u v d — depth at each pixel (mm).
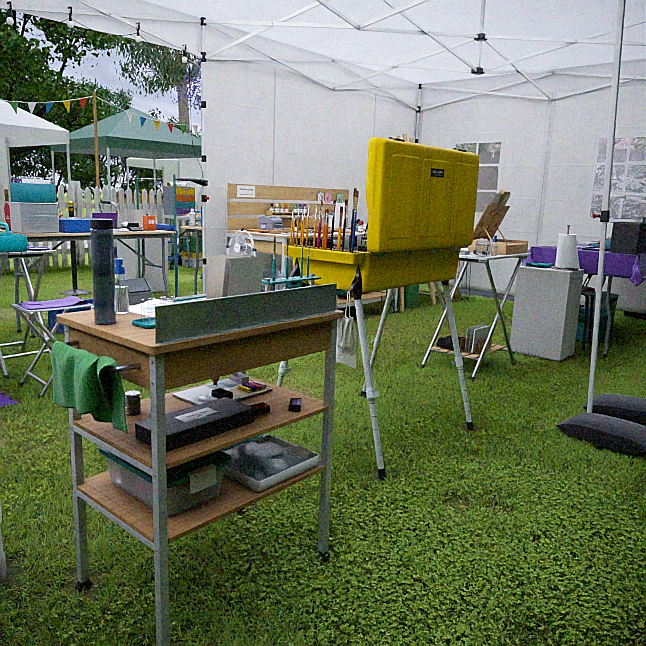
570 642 1453
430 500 2084
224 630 1441
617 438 2550
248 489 1531
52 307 3011
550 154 5865
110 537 1825
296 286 4602
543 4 4960
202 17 4447
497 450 2543
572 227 5818
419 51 5921
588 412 2917
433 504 2079
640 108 5300
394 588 1632
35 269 7369
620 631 1470
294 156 5431
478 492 2144
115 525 1864
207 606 1515
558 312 3996
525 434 2747
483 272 6495
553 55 5546
